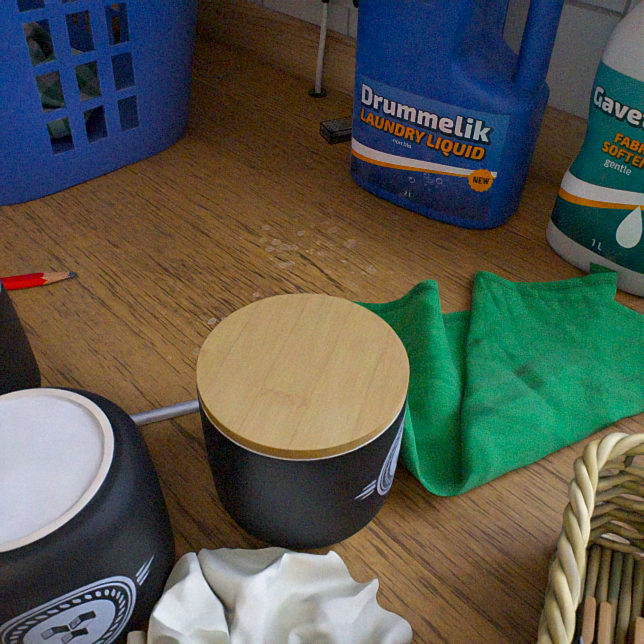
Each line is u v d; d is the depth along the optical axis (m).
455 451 0.364
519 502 0.344
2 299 0.330
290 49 0.777
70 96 0.521
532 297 0.469
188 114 0.663
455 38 0.448
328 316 0.309
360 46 0.508
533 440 0.350
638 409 0.382
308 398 0.270
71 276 0.477
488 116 0.467
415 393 0.387
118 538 0.237
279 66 0.807
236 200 0.569
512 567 0.316
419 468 0.353
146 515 0.256
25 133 0.512
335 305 0.316
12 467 0.243
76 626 0.244
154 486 0.268
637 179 0.431
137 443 0.261
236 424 0.258
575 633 0.289
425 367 0.390
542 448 0.353
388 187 0.557
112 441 0.251
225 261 0.501
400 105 0.503
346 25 0.709
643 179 0.428
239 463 0.268
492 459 0.336
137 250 0.509
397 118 0.511
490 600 0.303
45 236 0.521
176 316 0.451
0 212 0.547
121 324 0.444
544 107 0.487
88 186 0.582
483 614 0.298
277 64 0.808
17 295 0.465
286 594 0.300
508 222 0.551
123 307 0.457
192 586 0.276
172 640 0.252
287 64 0.794
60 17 0.475
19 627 0.230
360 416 0.263
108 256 0.503
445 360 0.390
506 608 0.301
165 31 0.549
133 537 0.248
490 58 0.482
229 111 0.710
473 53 0.473
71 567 0.224
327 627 0.272
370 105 0.524
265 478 0.266
